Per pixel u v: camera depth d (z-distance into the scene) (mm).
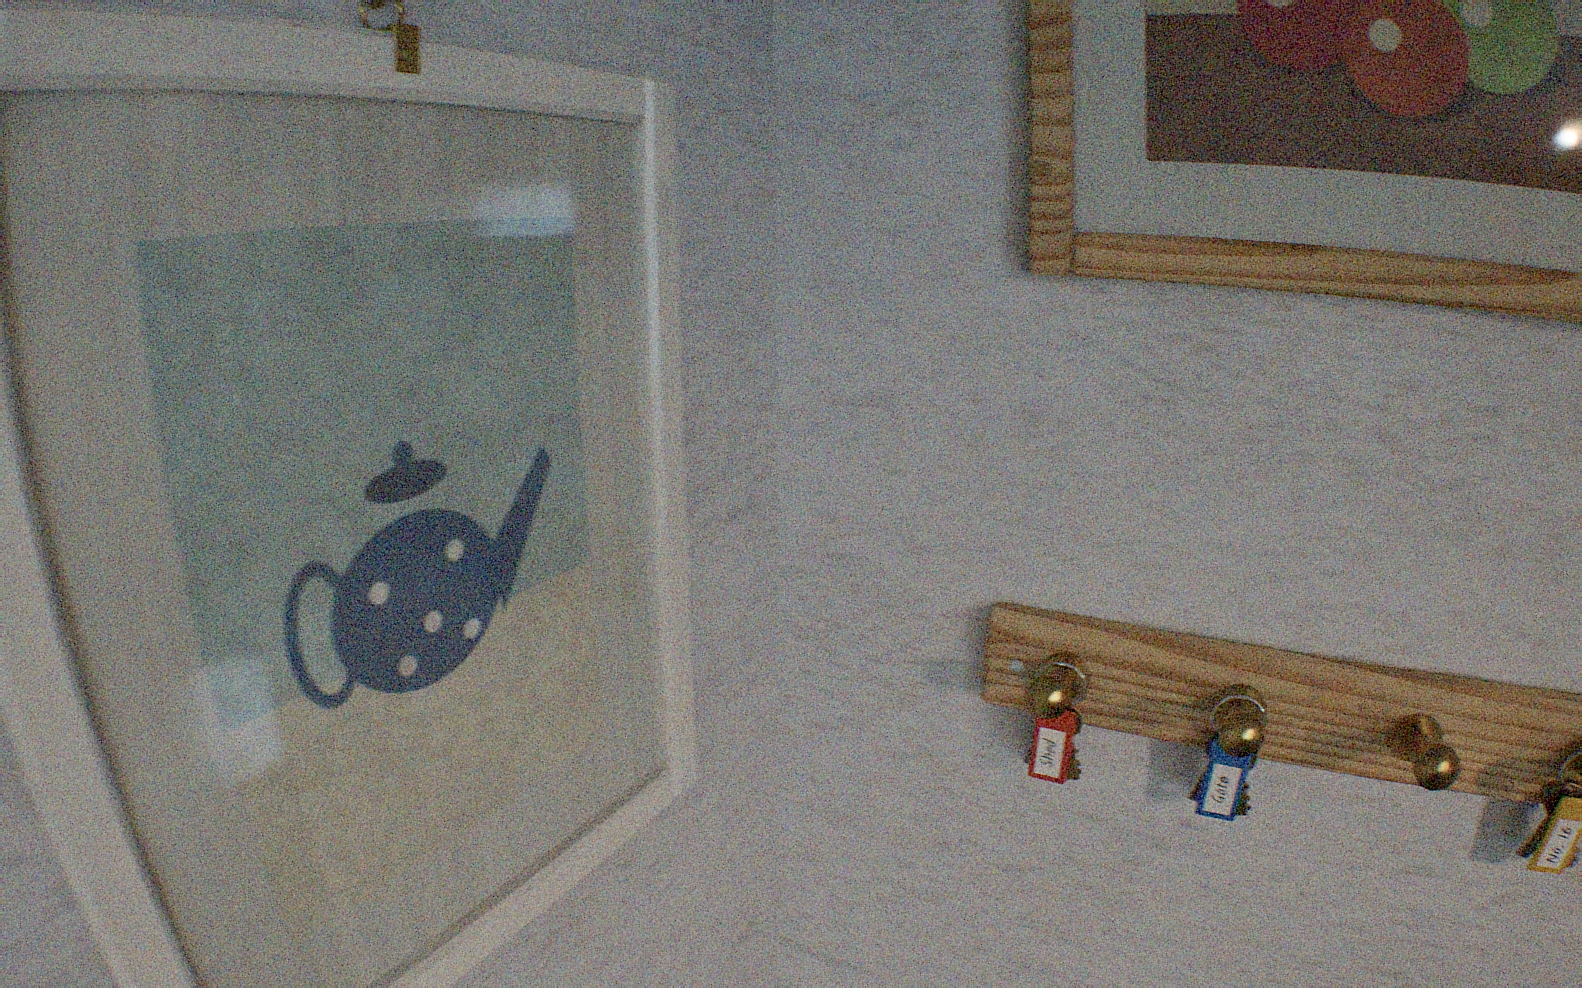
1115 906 471
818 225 482
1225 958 437
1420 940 369
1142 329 402
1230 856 427
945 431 470
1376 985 386
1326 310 352
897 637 514
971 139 425
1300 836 402
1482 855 345
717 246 447
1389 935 379
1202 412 394
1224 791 392
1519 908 334
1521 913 333
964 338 452
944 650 499
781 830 599
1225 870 430
